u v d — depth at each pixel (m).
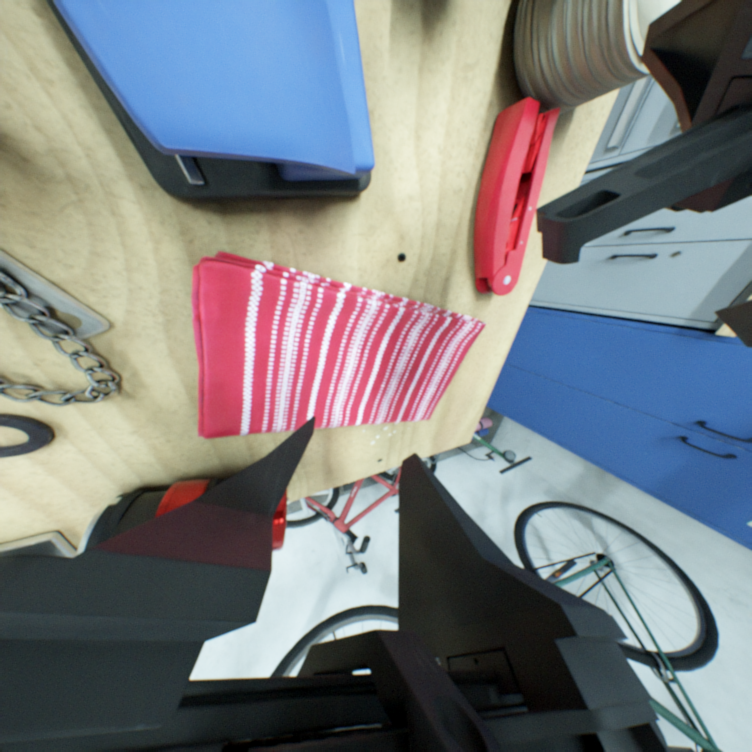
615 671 0.060
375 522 1.515
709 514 0.872
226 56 0.071
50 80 0.094
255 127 0.082
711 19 0.074
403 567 0.096
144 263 0.133
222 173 0.117
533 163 0.175
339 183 0.138
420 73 0.138
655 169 0.062
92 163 0.109
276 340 0.175
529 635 0.061
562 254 0.074
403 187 0.166
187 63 0.067
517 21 0.139
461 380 0.320
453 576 0.081
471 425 0.403
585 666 0.056
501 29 0.142
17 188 0.104
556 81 0.146
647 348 0.906
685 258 0.782
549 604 0.062
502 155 0.166
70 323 0.134
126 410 0.170
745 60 0.053
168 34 0.064
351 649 0.051
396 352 0.231
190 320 0.157
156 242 0.131
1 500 0.168
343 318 0.186
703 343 0.792
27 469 0.164
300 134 0.091
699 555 1.256
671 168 0.062
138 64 0.063
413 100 0.143
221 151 0.080
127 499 0.181
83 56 0.087
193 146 0.076
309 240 0.160
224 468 0.235
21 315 0.122
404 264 0.197
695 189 0.060
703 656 0.824
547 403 1.273
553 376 1.215
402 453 0.359
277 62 0.079
